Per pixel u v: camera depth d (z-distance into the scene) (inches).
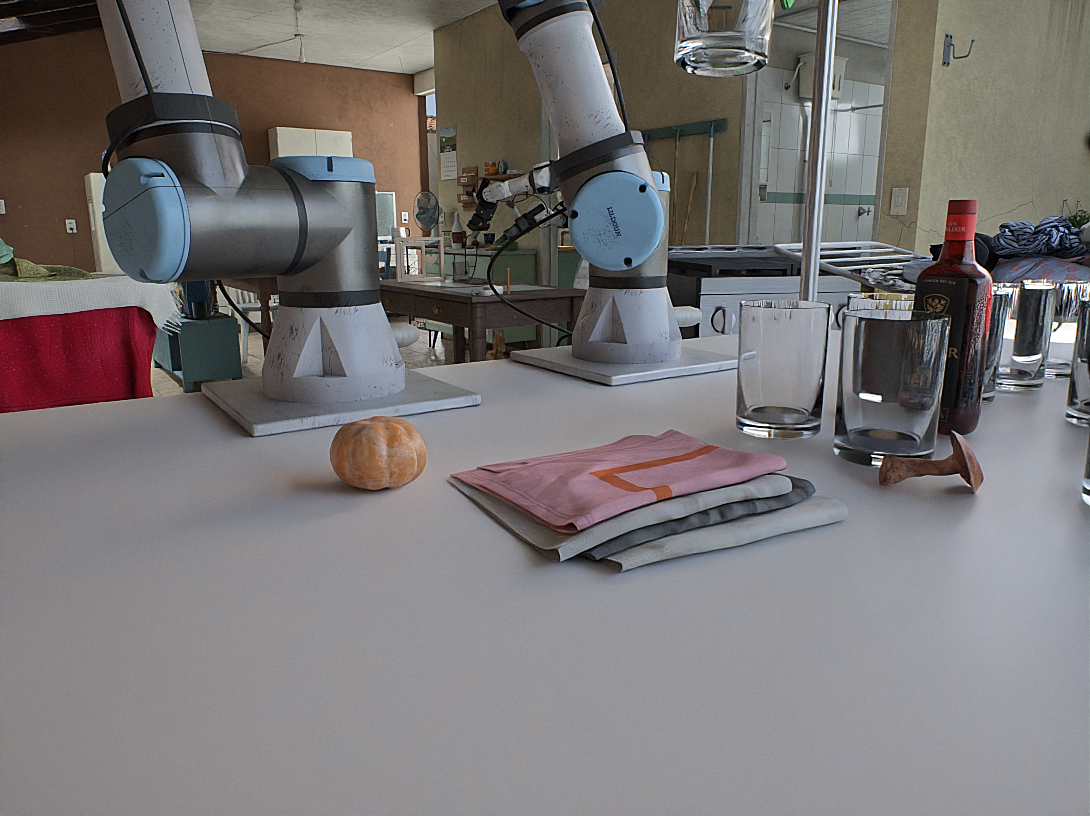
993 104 147.56
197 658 11.73
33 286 83.95
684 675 11.26
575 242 29.16
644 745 9.75
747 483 16.96
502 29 238.75
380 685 11.03
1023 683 11.05
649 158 193.83
